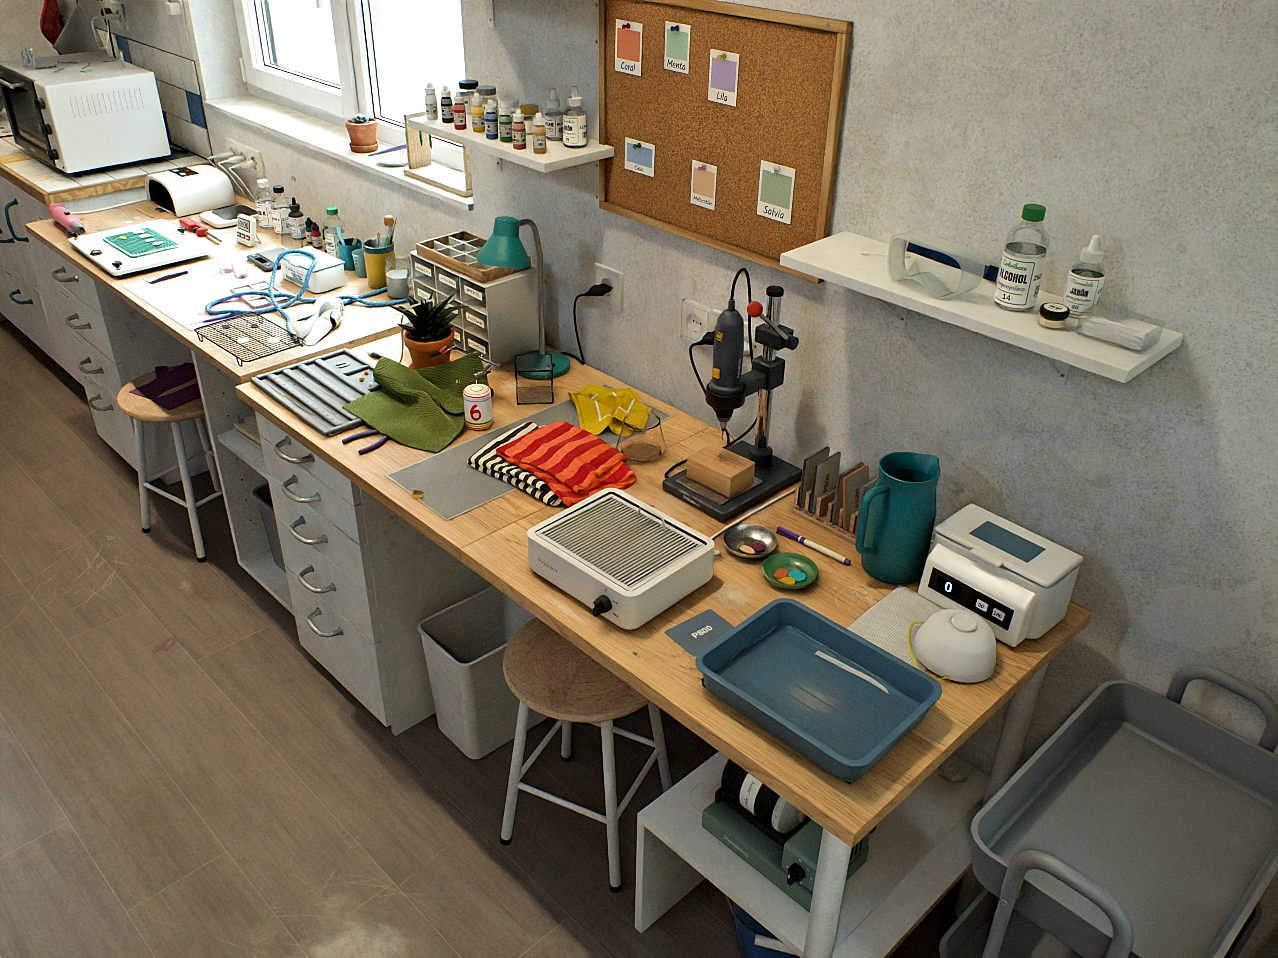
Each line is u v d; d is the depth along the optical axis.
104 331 3.021
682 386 2.206
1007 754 1.802
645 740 2.205
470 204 2.510
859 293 1.795
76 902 2.049
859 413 1.888
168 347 3.145
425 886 2.092
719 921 2.036
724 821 1.782
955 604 1.621
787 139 1.773
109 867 2.118
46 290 3.584
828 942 1.474
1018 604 1.543
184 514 3.184
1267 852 1.409
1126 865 1.387
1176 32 1.308
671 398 2.245
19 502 3.225
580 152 2.043
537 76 2.189
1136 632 1.644
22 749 2.380
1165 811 1.465
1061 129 1.452
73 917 2.021
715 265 2.014
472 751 2.356
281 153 3.125
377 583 2.210
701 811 1.862
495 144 2.083
